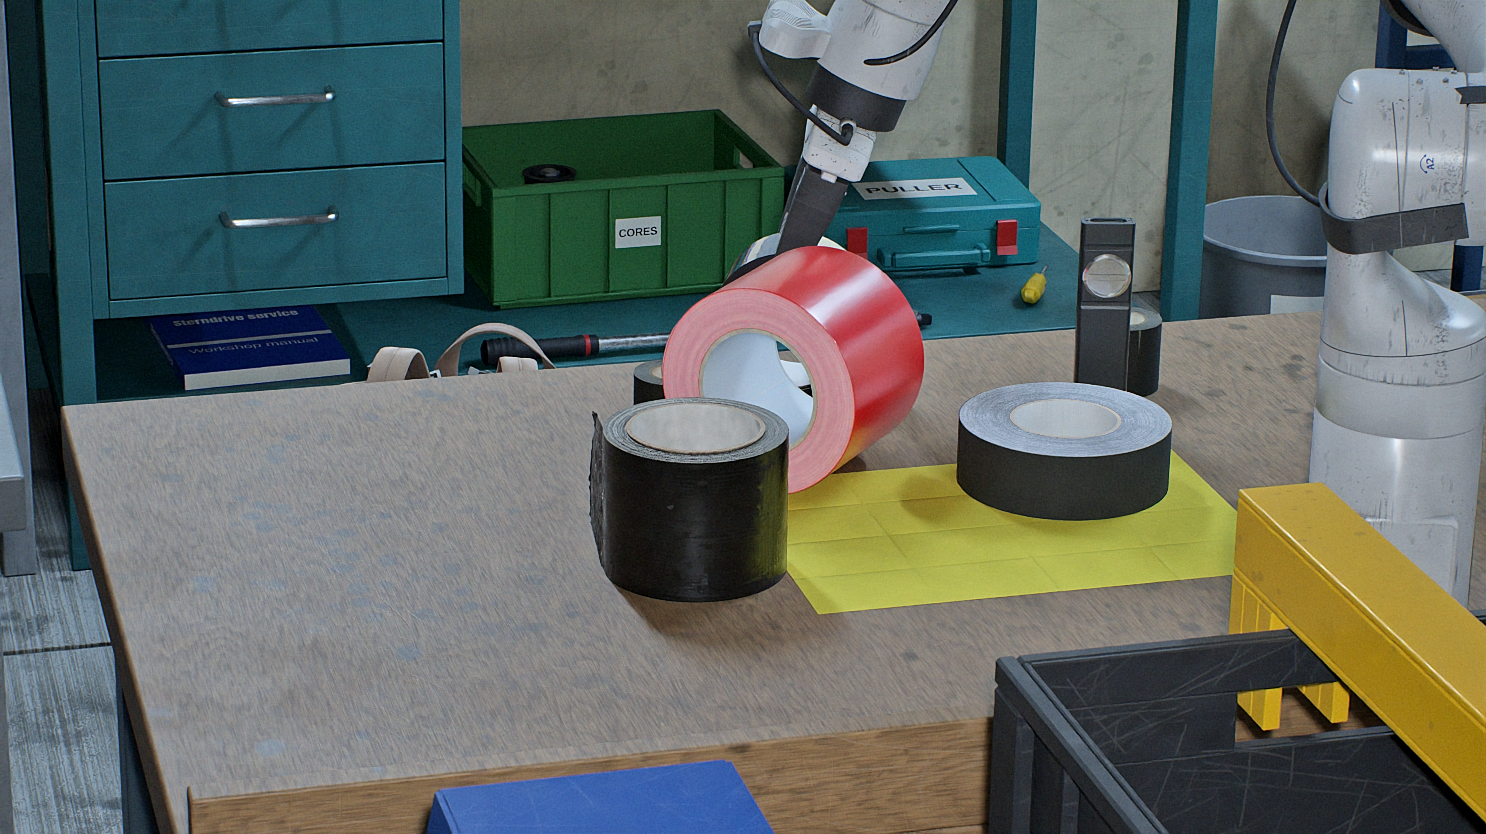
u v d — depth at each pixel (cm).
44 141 488.0
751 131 523.2
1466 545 198.1
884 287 226.9
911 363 227.0
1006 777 149.5
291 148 430.9
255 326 463.4
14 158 489.7
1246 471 230.7
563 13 509.6
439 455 231.2
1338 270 192.4
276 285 436.3
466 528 219.7
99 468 228.1
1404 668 141.8
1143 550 218.0
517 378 244.9
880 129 234.9
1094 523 222.0
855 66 232.2
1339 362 194.6
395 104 432.4
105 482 225.9
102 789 386.3
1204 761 152.8
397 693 197.4
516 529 219.7
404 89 432.1
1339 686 156.6
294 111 429.4
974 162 513.7
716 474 207.0
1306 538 151.7
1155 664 150.5
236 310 469.2
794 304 220.2
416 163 435.9
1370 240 190.1
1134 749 151.7
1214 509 224.4
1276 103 543.8
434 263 440.6
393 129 433.4
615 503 210.2
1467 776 137.1
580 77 513.5
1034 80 532.1
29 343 498.9
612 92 515.5
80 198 425.8
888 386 224.3
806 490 226.4
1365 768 155.1
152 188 428.1
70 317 430.5
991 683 199.8
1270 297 471.9
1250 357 251.2
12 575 439.7
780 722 194.7
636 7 512.1
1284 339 254.8
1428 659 140.3
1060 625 207.4
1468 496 196.8
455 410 238.9
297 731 192.7
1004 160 528.4
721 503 207.7
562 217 475.7
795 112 523.9
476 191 480.8
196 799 171.8
